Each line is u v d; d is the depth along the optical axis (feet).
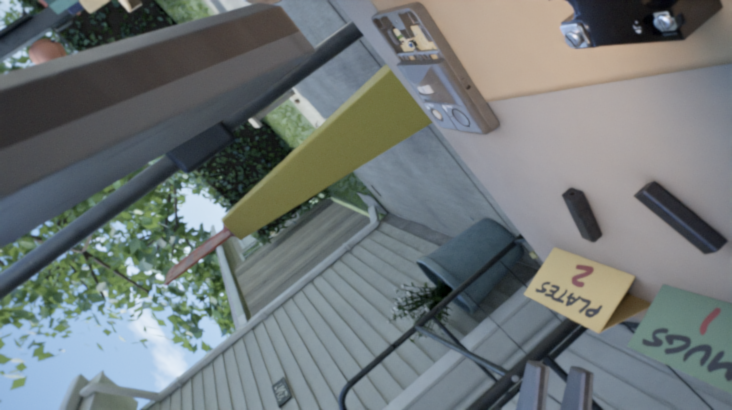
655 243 1.280
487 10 1.098
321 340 13.116
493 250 9.746
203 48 0.178
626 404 7.634
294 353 13.405
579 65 1.010
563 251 1.749
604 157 1.175
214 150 3.334
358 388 10.545
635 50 0.876
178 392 15.633
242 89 0.198
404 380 9.889
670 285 1.378
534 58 1.099
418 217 14.925
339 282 15.334
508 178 1.662
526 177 1.557
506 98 1.304
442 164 10.003
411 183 12.758
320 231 23.095
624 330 8.754
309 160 5.845
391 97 5.910
